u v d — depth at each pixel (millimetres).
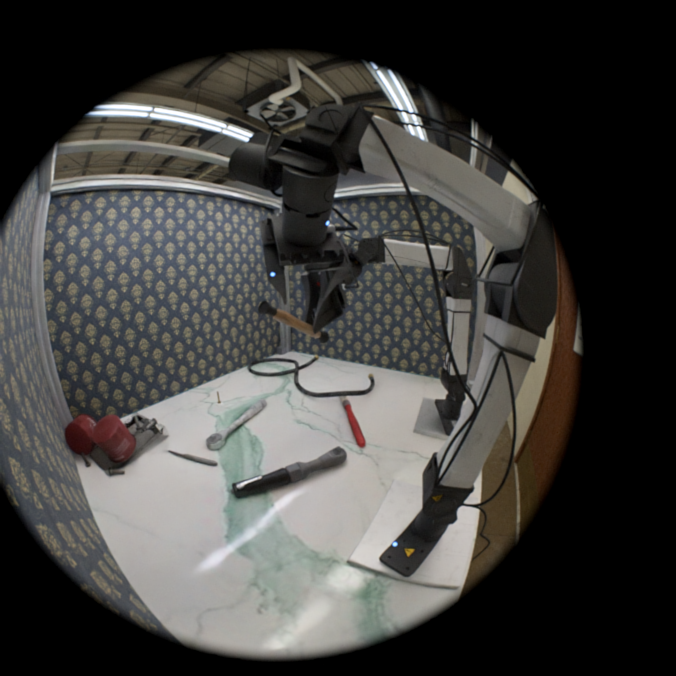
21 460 104
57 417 421
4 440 83
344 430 608
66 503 177
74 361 523
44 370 415
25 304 275
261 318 1147
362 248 471
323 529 323
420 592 150
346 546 280
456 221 613
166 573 217
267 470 483
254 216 990
